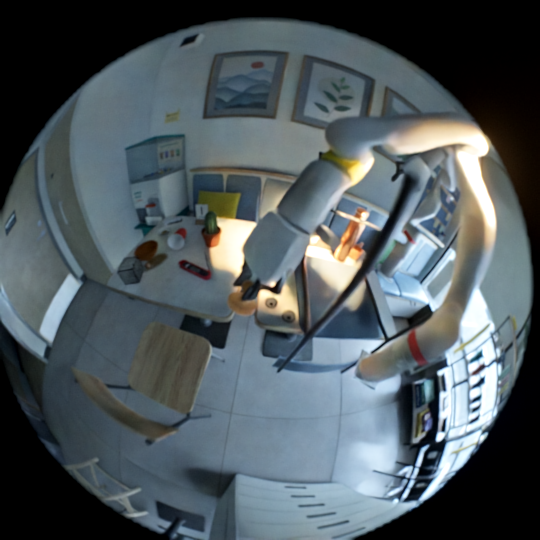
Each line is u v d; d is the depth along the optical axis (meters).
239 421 0.758
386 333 0.436
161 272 0.535
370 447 0.547
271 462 0.554
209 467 0.468
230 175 0.985
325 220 1.159
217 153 0.884
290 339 1.172
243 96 0.486
